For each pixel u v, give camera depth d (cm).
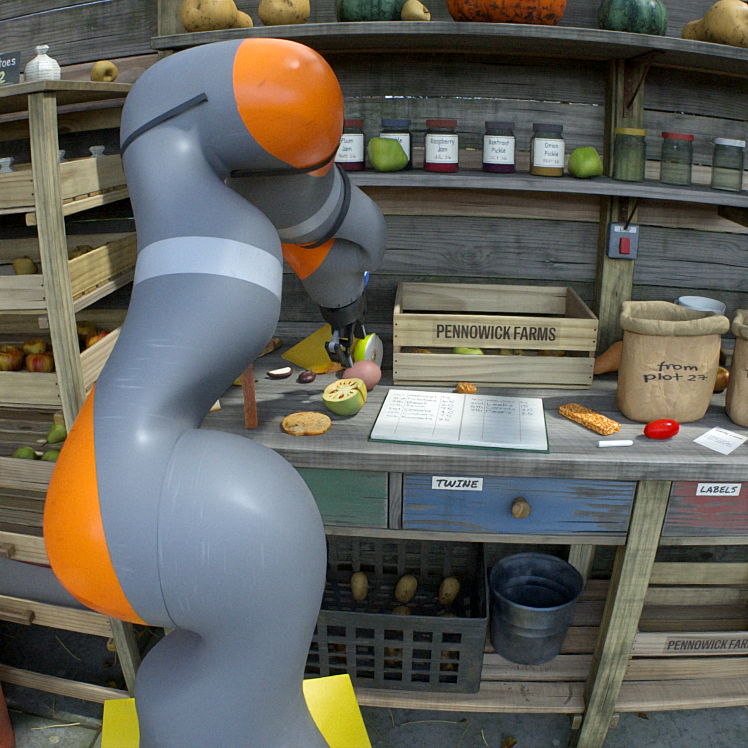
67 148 163.2
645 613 164.1
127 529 50.0
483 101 149.1
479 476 117.5
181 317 55.4
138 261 59.6
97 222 169.8
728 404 121.3
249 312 58.0
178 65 62.0
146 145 61.5
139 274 58.5
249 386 118.0
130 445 52.8
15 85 101.4
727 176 147.5
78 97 130.1
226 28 125.2
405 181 131.6
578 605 170.3
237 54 60.7
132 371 54.7
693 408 119.4
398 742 156.4
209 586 50.4
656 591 164.3
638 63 134.4
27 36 152.7
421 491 119.8
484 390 137.7
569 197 154.8
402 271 166.2
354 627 139.3
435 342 135.8
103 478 51.7
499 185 129.7
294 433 118.8
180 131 61.7
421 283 159.3
